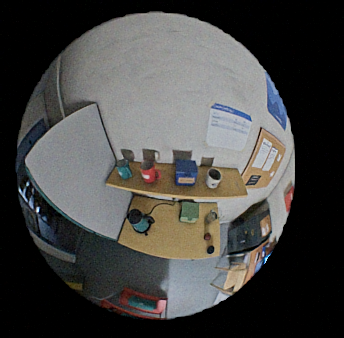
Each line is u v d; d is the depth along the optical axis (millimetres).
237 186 357
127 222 731
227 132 341
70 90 295
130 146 555
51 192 163
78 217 295
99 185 483
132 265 899
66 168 256
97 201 457
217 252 392
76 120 275
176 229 645
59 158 215
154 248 546
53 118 479
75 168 310
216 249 417
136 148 555
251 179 432
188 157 509
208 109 311
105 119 456
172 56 191
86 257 811
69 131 250
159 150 527
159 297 340
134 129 471
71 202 270
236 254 482
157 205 839
